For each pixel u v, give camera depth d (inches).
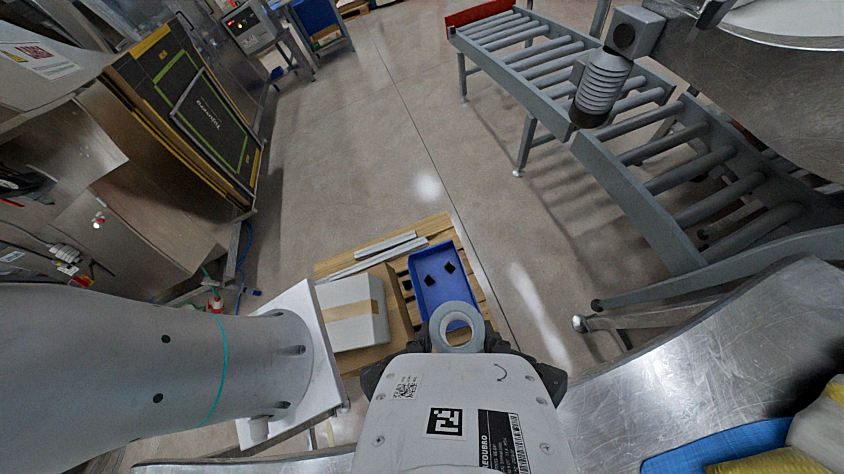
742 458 5.56
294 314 12.65
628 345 23.65
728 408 6.50
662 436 6.94
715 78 10.79
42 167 26.86
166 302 47.05
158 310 6.47
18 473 3.13
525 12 49.02
